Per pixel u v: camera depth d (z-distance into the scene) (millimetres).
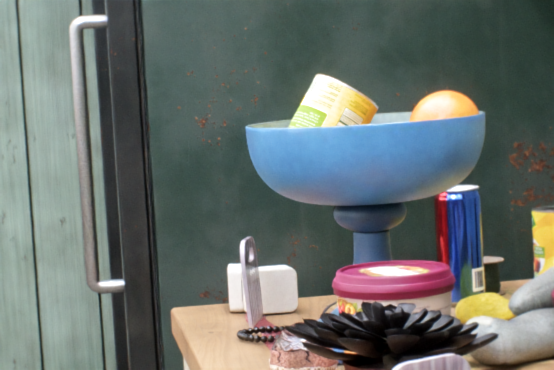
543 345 1457
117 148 1975
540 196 2060
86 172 1988
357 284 1339
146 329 1999
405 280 1326
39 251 2783
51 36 2755
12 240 2774
